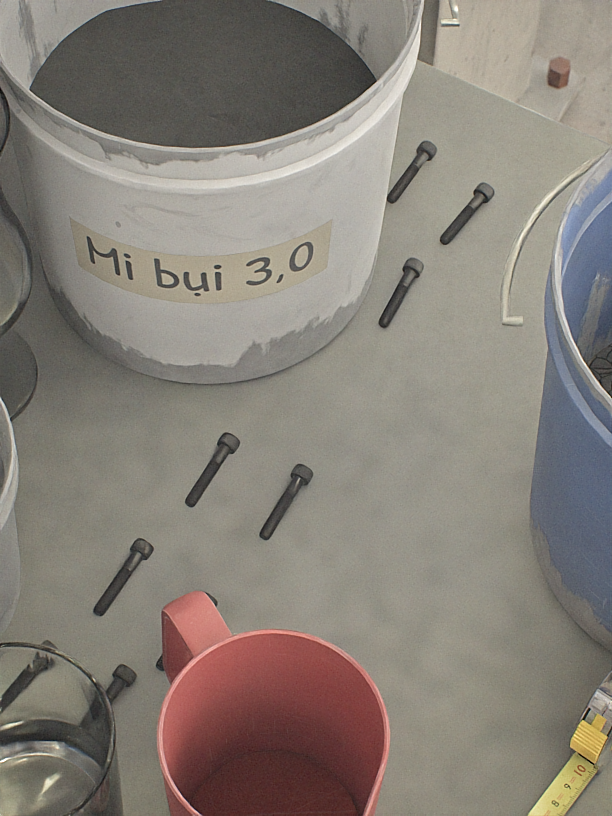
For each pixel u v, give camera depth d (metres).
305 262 0.954
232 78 0.999
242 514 0.988
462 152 1.109
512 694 0.940
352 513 0.989
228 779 0.904
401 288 1.053
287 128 0.986
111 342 1.015
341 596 0.965
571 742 0.891
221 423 1.015
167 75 1.000
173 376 1.020
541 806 0.907
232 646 0.829
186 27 1.022
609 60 2.212
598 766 0.912
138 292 0.960
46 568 0.971
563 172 1.103
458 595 0.967
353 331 1.046
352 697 0.841
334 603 0.963
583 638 0.956
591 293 0.930
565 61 2.157
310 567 0.973
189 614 0.839
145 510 0.988
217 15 1.028
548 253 1.074
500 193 1.095
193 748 0.872
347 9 1.008
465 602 0.965
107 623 0.956
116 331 1.002
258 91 0.996
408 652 0.950
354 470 1.002
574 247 0.869
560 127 1.120
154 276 0.944
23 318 1.047
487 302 1.057
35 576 0.968
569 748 0.926
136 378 1.028
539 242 1.078
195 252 0.924
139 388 1.025
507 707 0.937
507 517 0.989
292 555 0.976
